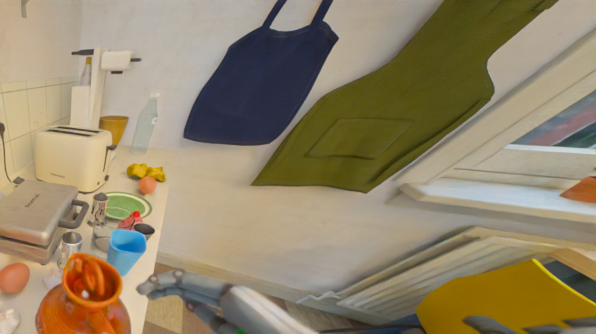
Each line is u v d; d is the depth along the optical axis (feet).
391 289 3.125
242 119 2.750
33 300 1.258
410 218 2.754
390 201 2.703
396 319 3.110
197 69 2.741
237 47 2.391
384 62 2.112
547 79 1.789
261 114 2.643
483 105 1.950
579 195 2.109
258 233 3.739
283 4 2.073
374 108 2.254
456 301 2.092
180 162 3.556
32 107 2.570
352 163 2.582
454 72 1.929
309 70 2.271
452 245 2.652
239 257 4.205
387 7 1.927
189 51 2.668
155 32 2.693
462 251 2.532
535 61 1.794
